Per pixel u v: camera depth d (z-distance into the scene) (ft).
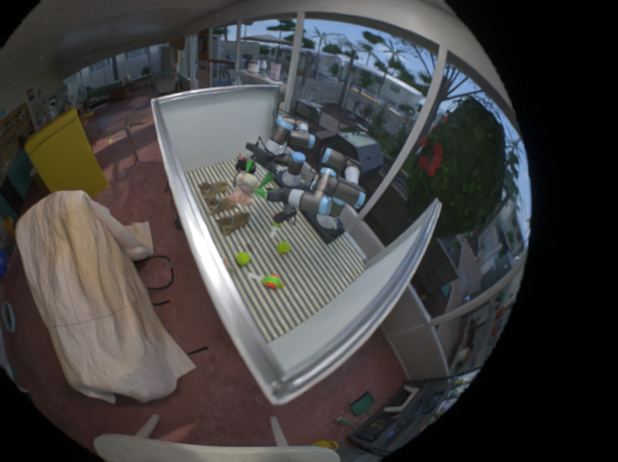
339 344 0.580
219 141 3.947
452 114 1.640
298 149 9.997
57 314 1.551
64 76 11.354
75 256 2.218
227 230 3.053
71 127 4.316
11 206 4.381
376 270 1.910
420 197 3.123
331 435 1.421
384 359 3.054
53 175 4.410
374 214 6.918
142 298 3.640
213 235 3.085
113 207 6.515
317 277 2.658
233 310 0.717
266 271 2.716
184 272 5.138
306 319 2.216
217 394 2.841
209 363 3.458
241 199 2.586
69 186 5.328
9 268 3.077
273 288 2.427
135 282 3.666
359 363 3.197
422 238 0.967
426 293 4.323
